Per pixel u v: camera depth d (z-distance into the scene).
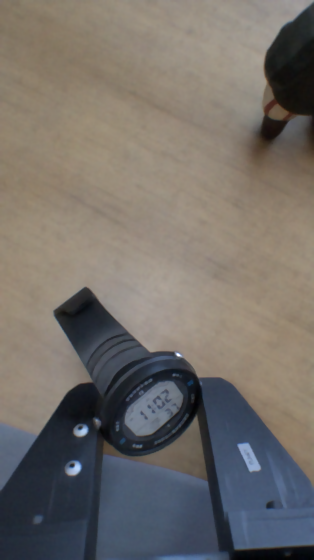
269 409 0.264
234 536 0.144
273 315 0.275
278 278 0.280
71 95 0.300
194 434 0.259
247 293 0.278
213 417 0.194
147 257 0.279
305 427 0.263
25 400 0.259
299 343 0.273
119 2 0.316
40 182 0.286
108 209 0.285
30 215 0.282
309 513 0.151
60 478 0.169
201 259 0.281
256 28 0.317
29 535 0.144
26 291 0.272
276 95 0.249
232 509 0.159
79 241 0.280
